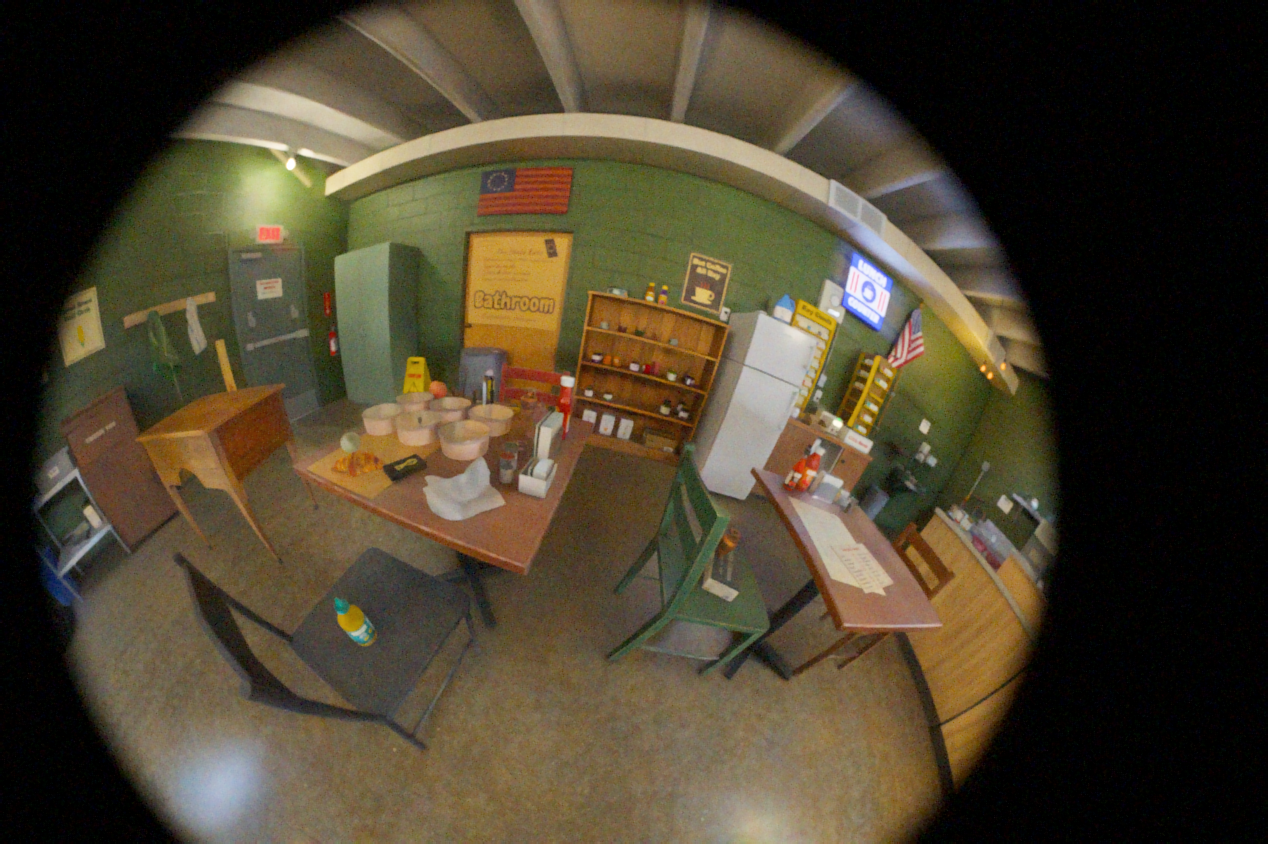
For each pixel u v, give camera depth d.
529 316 2.395
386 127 0.896
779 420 1.632
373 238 2.079
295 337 2.108
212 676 0.470
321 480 0.568
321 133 0.745
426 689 0.793
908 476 1.530
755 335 1.395
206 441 0.587
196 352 1.053
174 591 0.622
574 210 1.673
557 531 1.595
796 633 1.049
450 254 2.109
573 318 2.249
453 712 0.744
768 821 0.334
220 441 0.644
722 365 1.924
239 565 0.941
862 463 1.559
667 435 2.452
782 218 1.151
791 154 0.704
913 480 1.467
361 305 2.154
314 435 2.191
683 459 0.809
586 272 1.983
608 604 1.218
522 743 0.688
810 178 0.669
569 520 1.687
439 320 2.542
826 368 1.699
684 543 0.686
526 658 0.965
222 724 0.355
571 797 0.537
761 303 1.662
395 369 2.556
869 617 0.358
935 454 1.378
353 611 0.478
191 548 0.866
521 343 2.572
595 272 1.964
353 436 0.653
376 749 0.563
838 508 0.791
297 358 2.240
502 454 0.629
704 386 2.083
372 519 1.453
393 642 0.552
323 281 2.116
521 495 0.626
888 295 0.975
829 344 1.573
